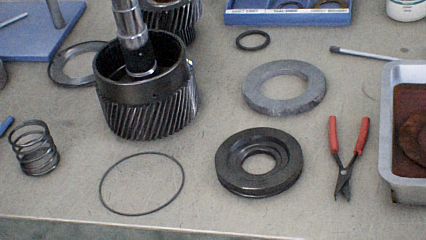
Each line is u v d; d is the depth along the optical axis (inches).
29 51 53.61
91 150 44.00
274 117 44.00
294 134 42.43
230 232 36.94
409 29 49.65
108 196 40.45
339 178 38.11
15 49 54.16
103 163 42.84
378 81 45.40
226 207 38.41
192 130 44.14
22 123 47.35
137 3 40.77
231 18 53.06
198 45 51.97
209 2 56.90
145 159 42.57
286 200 38.18
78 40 55.07
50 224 75.85
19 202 41.13
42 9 58.81
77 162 43.27
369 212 36.64
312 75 45.92
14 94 50.29
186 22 49.73
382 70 42.16
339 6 53.21
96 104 47.86
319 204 37.60
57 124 46.69
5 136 46.46
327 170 39.57
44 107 48.47
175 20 49.22
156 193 40.08
